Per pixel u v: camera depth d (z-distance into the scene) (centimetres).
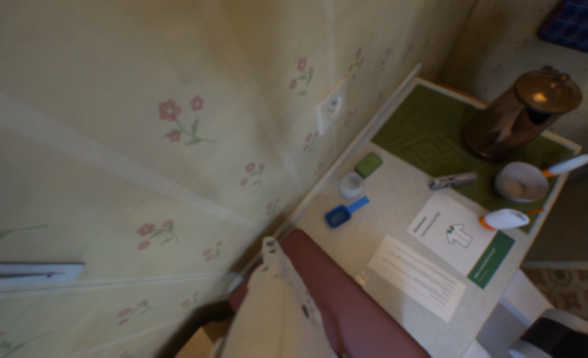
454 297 39.8
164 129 15.0
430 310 39.9
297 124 29.1
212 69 15.0
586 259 58.3
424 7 37.2
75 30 8.5
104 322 22.2
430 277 42.3
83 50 9.1
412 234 46.3
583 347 41.6
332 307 32.1
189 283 32.9
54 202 11.9
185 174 19.3
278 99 22.9
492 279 39.5
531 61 76.4
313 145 37.5
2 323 13.2
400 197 50.2
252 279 9.0
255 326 5.7
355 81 34.4
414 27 39.5
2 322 13.2
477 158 48.5
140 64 11.4
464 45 89.5
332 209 49.8
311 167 43.3
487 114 41.8
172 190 19.2
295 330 5.8
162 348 40.8
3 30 7.0
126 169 14.5
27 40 7.6
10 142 8.9
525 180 42.6
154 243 21.4
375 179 53.4
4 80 7.7
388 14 28.9
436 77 104.5
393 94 55.4
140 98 12.5
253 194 31.7
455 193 47.2
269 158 29.0
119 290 21.2
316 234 52.2
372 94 44.7
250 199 31.9
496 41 79.8
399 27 34.3
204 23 12.6
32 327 15.3
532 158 45.1
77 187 12.5
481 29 80.2
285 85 22.3
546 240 80.1
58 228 13.0
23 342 15.4
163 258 24.0
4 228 10.6
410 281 42.9
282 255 12.3
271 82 20.4
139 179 15.8
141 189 16.5
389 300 43.1
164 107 14.0
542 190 39.1
